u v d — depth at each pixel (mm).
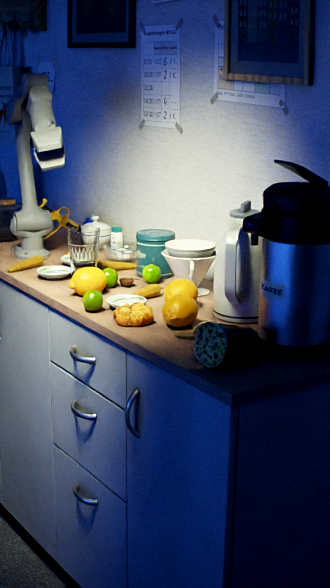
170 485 1942
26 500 2697
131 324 2082
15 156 3595
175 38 2528
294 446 1822
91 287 2307
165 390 1907
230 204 2417
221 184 2440
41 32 3261
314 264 1840
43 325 2402
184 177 2587
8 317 2610
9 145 3634
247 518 1802
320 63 2043
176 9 2505
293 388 1771
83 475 2317
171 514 1956
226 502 1765
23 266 2590
